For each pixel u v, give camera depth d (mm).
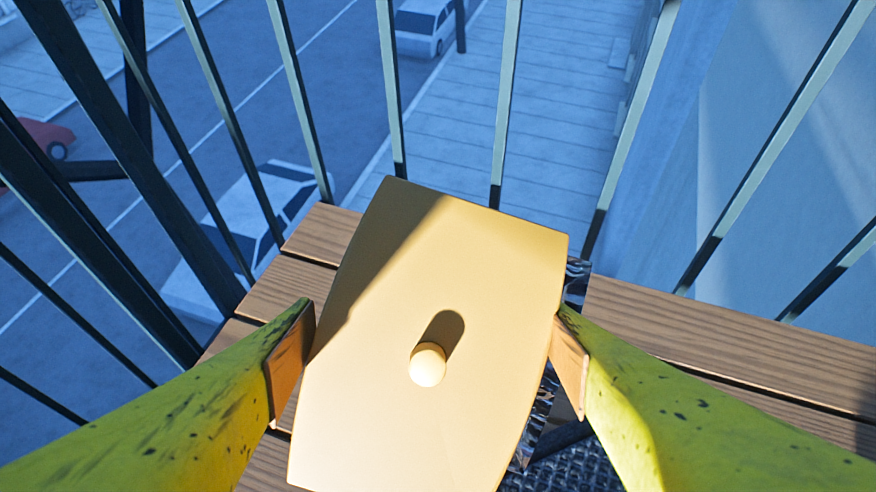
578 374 109
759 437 72
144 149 781
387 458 130
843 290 1688
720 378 389
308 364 129
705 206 3691
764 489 61
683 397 85
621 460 87
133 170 781
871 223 441
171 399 84
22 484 62
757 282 2414
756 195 2728
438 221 130
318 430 129
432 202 129
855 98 1933
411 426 130
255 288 443
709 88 4582
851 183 1810
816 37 2457
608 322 420
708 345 405
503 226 130
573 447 342
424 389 130
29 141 621
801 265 2026
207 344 1102
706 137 4214
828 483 62
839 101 2058
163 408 81
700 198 3892
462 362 130
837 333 1657
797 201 2213
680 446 72
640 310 428
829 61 351
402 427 130
